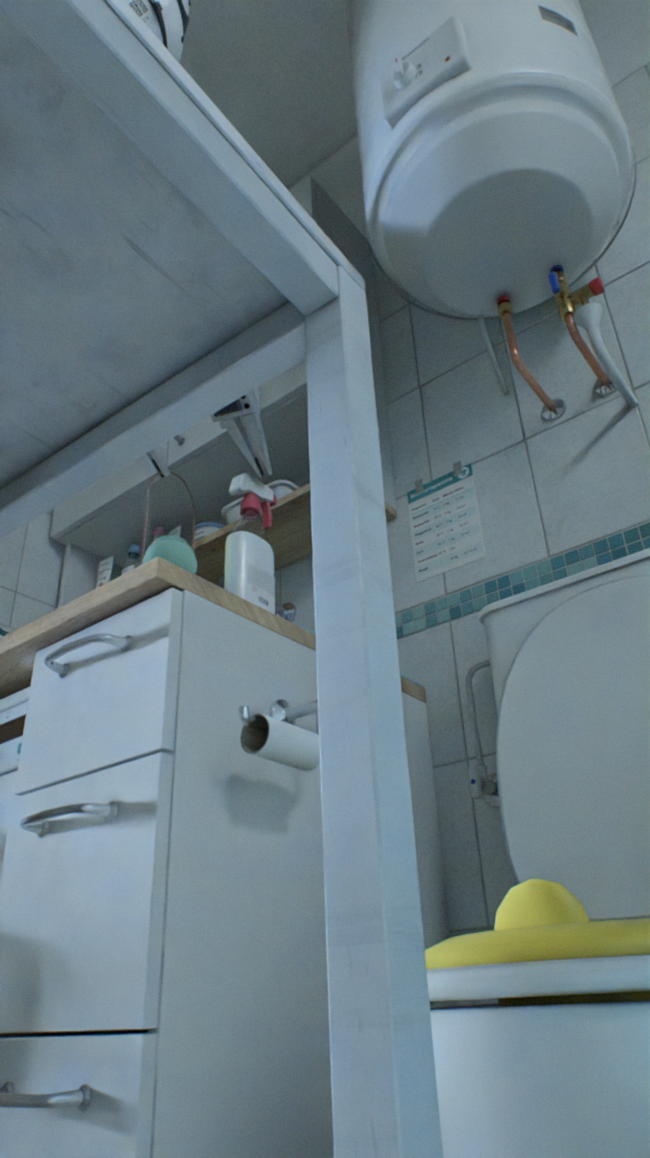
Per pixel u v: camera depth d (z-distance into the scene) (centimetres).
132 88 39.9
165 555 182.6
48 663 97.3
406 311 175.5
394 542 152.3
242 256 52.8
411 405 163.3
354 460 45.5
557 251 127.2
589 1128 43.5
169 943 75.5
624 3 168.0
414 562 147.0
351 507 44.0
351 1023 32.6
